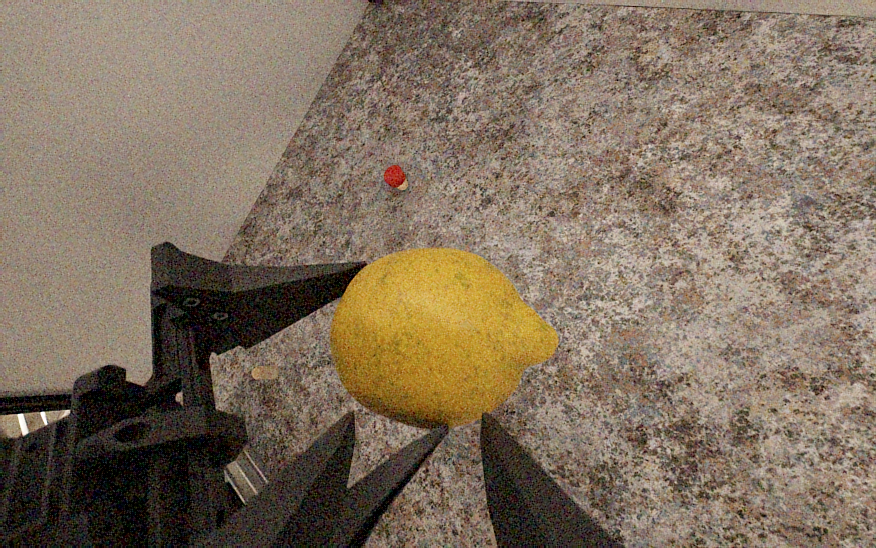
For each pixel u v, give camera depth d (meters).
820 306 0.299
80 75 0.428
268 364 0.559
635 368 0.345
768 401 0.298
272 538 0.050
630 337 0.353
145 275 0.585
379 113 0.590
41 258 0.475
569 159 0.427
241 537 0.050
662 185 0.375
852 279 0.294
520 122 0.469
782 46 0.359
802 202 0.321
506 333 0.106
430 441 0.109
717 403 0.312
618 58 0.432
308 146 0.651
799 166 0.328
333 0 0.623
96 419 0.103
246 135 0.611
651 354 0.342
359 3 0.663
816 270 0.305
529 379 0.385
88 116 0.449
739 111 0.361
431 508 0.396
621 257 0.375
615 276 0.373
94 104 0.448
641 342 0.348
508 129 0.474
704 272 0.340
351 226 0.555
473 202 0.470
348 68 0.656
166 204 0.562
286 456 0.500
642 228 0.373
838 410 0.279
